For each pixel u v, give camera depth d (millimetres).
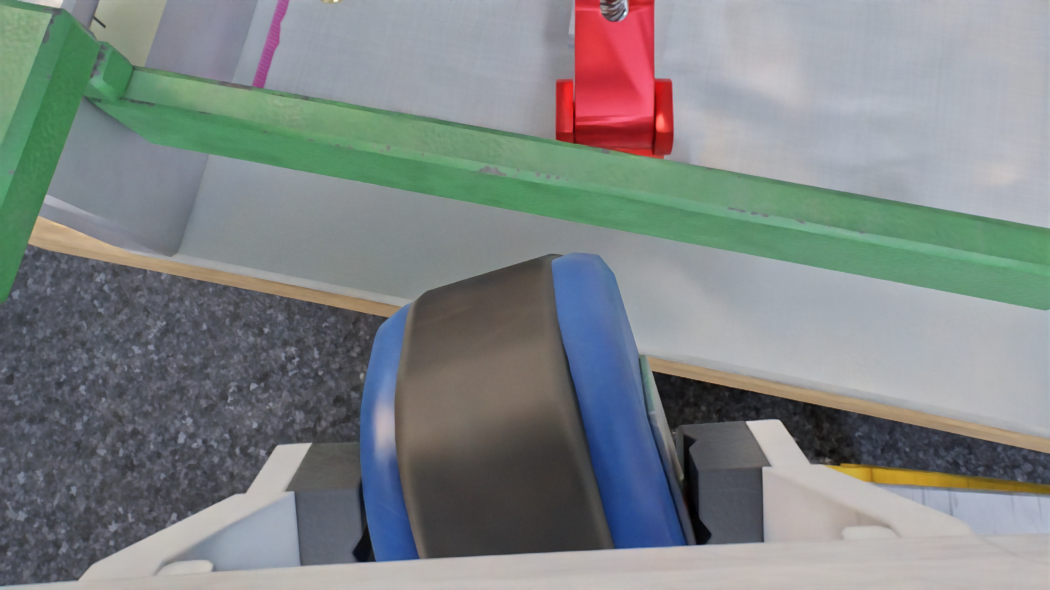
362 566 81
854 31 325
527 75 326
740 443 121
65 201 244
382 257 310
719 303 300
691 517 124
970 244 214
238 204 318
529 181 227
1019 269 214
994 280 227
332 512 114
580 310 121
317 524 115
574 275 130
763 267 303
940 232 215
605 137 270
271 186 320
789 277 302
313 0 339
